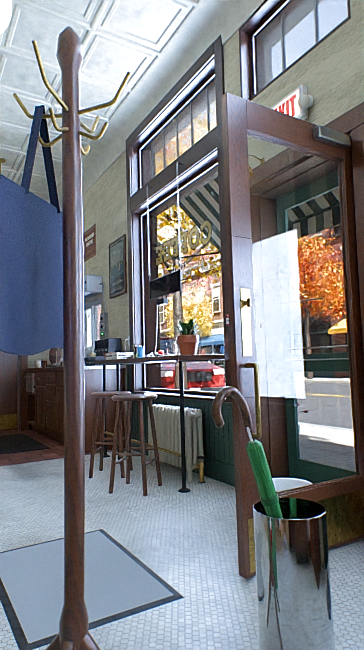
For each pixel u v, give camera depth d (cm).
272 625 121.9
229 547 225.6
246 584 188.2
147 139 495.0
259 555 126.6
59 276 128.0
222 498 306.5
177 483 348.2
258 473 122.0
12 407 686.4
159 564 208.9
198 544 230.3
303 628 118.8
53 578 197.8
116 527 258.0
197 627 159.2
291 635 119.1
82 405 113.7
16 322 107.9
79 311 115.0
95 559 215.2
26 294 111.5
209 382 1200.5
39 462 443.7
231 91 350.4
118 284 533.8
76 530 109.9
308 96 269.7
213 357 338.9
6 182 107.4
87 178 630.6
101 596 181.0
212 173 409.7
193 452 356.5
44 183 675.6
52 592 185.8
